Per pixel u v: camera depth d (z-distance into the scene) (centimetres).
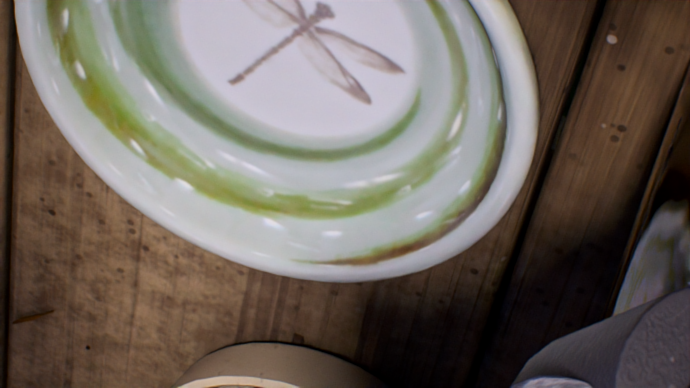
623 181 31.5
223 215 32.9
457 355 36.2
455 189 30.7
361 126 31.5
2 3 33.8
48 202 37.2
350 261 32.0
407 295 35.4
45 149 36.1
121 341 39.6
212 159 32.9
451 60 29.6
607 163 31.4
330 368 36.4
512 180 29.1
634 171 31.3
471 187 30.3
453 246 30.6
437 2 28.9
